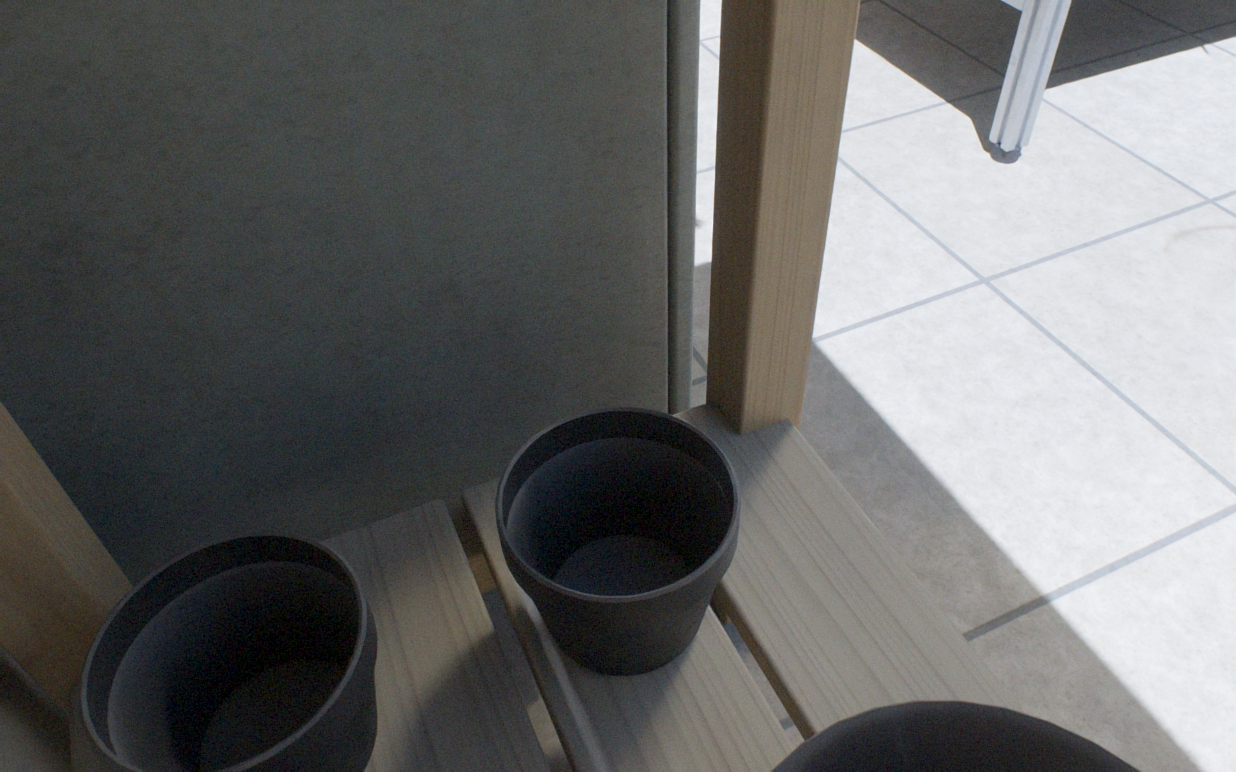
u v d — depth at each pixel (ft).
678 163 1.792
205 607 1.371
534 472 1.491
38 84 1.251
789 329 1.694
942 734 1.144
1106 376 2.923
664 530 1.611
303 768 1.178
